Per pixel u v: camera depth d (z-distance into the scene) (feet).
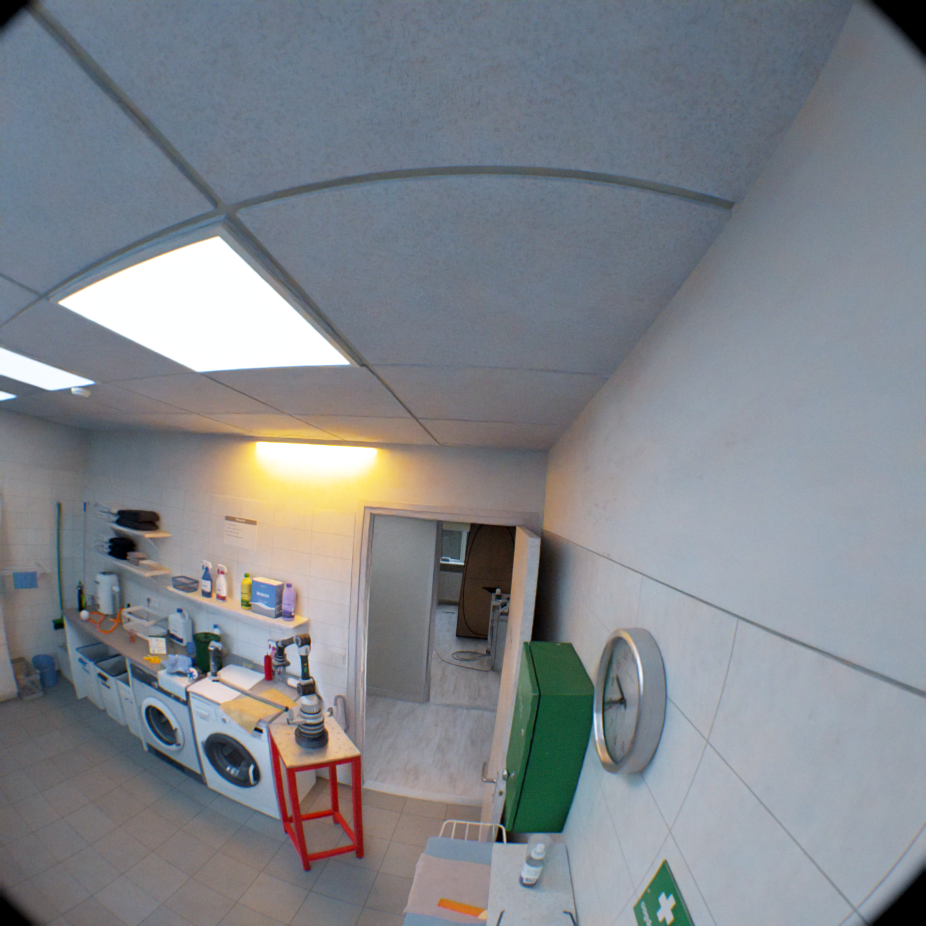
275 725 5.157
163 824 3.626
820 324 0.664
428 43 0.582
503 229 1.415
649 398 2.103
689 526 1.501
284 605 7.092
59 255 1.174
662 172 0.926
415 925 1.754
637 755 1.278
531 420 4.857
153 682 5.683
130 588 8.268
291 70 0.628
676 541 1.619
